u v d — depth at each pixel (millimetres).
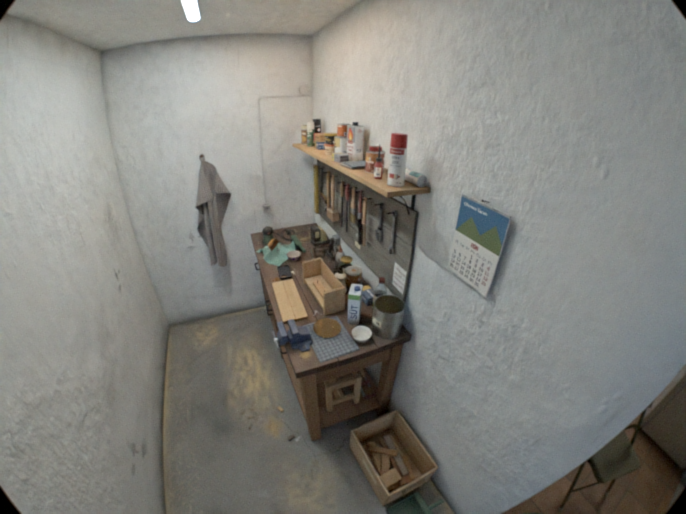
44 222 808
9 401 430
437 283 1110
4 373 449
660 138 318
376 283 1636
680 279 323
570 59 440
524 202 675
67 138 991
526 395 736
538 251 660
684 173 289
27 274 668
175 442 1475
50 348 719
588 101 439
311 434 1549
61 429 622
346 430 1681
